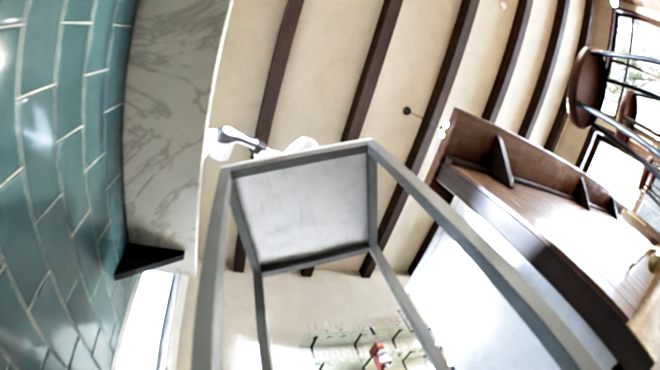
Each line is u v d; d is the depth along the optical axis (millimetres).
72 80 343
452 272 931
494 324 709
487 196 842
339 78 2442
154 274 1918
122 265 701
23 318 227
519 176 1238
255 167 667
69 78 331
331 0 2087
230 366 2004
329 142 2721
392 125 2788
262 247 816
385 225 3242
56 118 322
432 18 2326
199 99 658
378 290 3421
